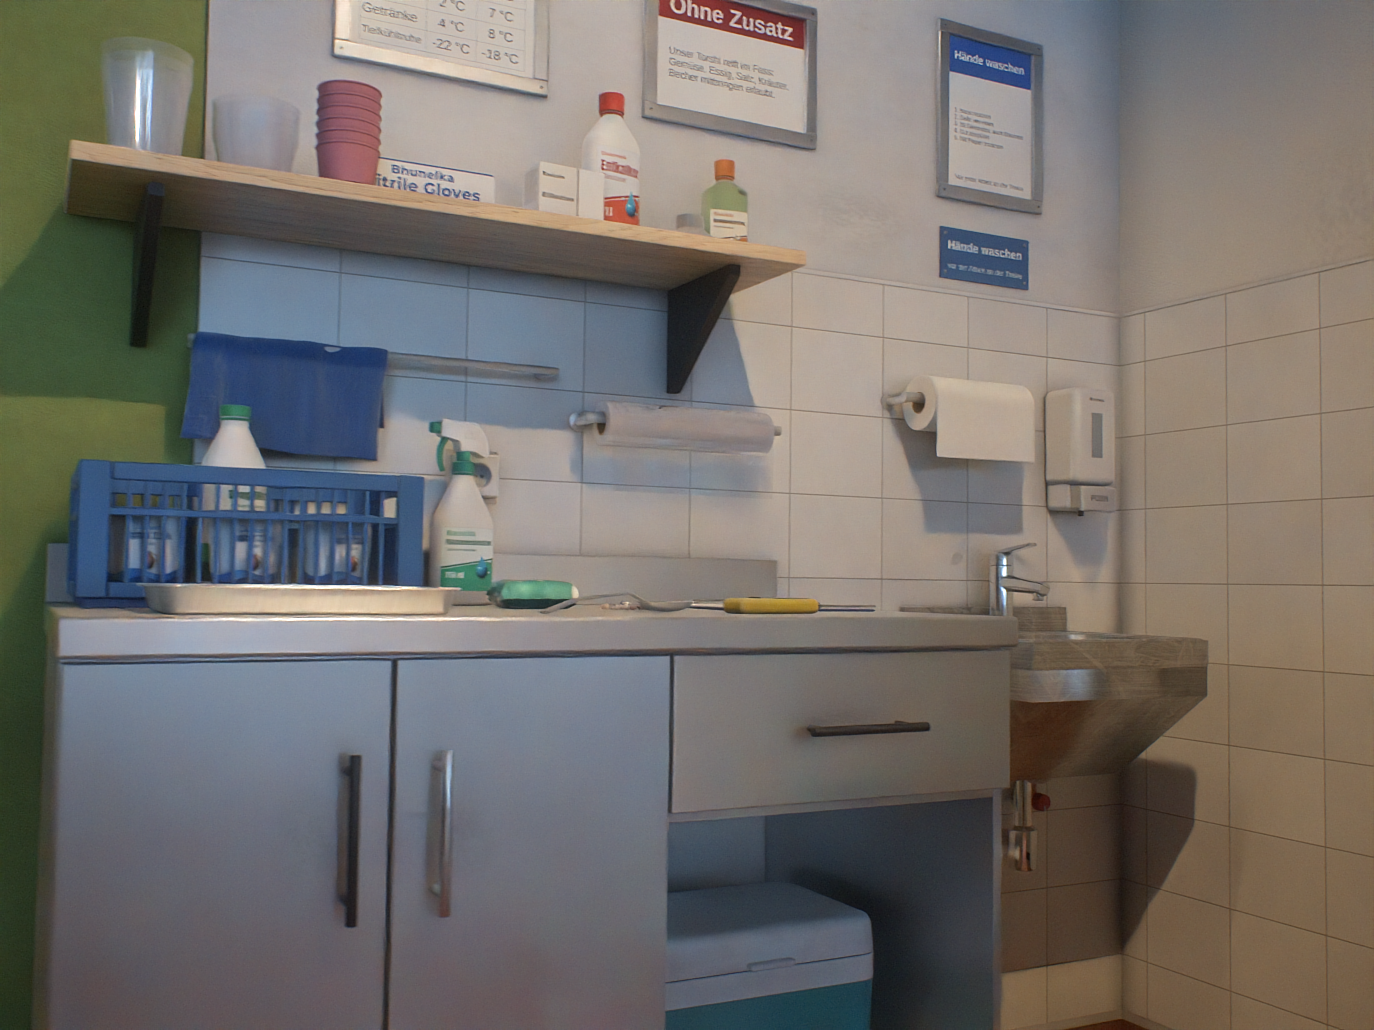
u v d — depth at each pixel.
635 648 1.464
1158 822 2.560
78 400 1.797
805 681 1.576
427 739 1.361
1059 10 2.660
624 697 1.466
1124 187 2.705
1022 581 2.396
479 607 1.819
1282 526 2.332
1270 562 2.352
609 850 1.450
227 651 1.264
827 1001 1.787
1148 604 2.603
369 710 1.335
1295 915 2.280
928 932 1.838
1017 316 2.573
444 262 2.041
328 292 1.956
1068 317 2.634
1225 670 2.431
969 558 2.494
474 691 1.386
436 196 1.760
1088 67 2.691
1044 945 2.541
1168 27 2.615
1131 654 2.190
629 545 2.167
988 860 1.730
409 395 2.007
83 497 1.475
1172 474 2.561
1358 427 2.206
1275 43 2.386
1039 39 2.632
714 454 2.248
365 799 1.329
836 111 2.397
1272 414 2.360
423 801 1.356
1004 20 2.592
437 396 2.027
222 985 1.259
